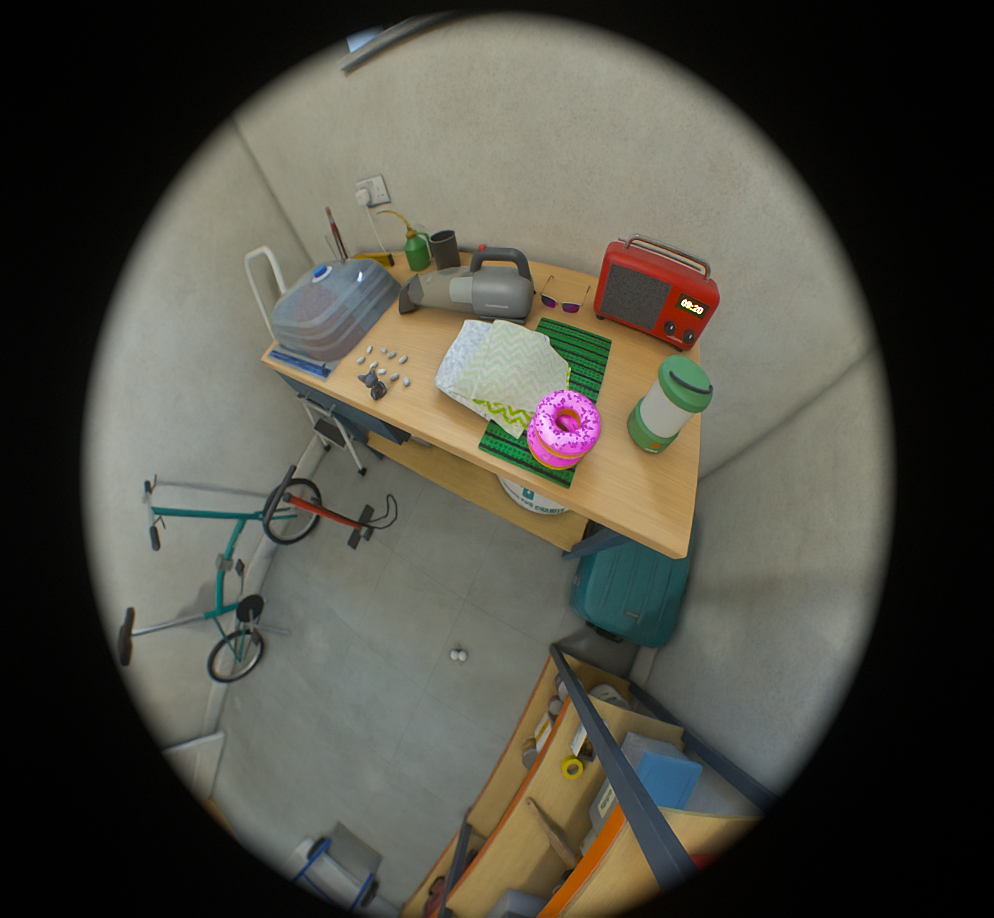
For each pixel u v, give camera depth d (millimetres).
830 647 195
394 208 623
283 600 1244
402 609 1173
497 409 402
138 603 504
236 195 488
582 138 307
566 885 151
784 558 409
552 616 1084
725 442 751
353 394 507
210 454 839
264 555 1292
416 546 1281
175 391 598
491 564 1206
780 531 450
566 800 437
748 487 644
